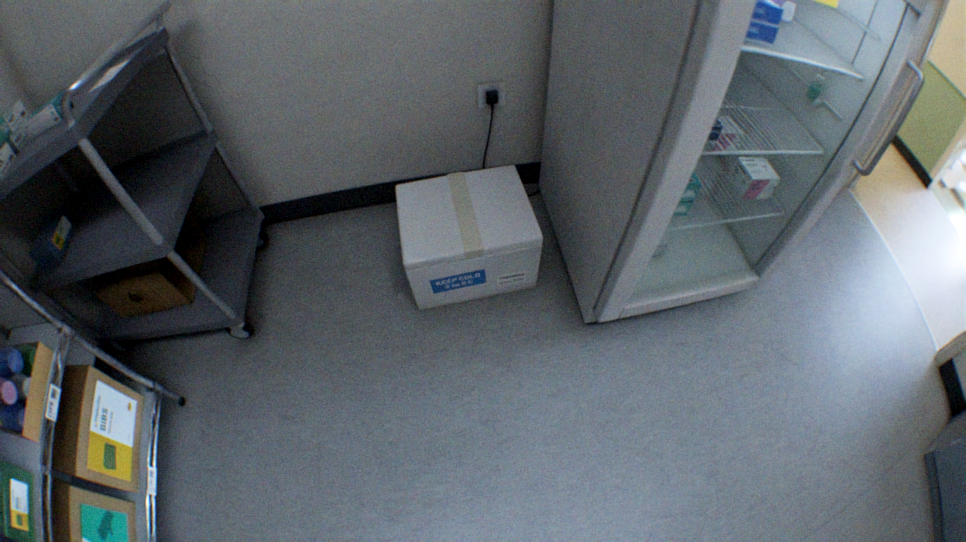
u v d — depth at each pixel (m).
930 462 0.618
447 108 1.132
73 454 0.481
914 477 0.637
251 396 0.999
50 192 0.758
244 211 1.204
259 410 0.976
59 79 0.606
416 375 1.044
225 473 0.858
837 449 0.798
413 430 0.957
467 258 0.992
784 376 0.968
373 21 0.860
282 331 1.124
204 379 1.022
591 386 1.010
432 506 0.842
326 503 0.837
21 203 0.611
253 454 0.899
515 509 0.834
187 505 0.783
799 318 1.077
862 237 1.272
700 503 0.796
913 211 1.383
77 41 0.556
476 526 0.812
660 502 0.813
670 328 1.094
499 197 1.071
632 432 0.929
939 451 0.578
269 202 1.297
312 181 1.264
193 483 0.826
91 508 0.464
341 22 0.841
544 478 0.877
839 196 1.423
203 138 0.924
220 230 1.177
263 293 1.204
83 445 0.517
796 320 1.073
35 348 0.436
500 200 1.065
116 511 0.548
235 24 0.755
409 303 1.173
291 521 0.800
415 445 0.934
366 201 1.383
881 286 1.117
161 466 0.840
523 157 1.344
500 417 0.973
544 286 1.194
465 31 0.931
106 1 0.522
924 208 1.403
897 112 1.001
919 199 1.449
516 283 1.145
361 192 1.343
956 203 1.462
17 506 0.226
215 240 1.153
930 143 1.385
